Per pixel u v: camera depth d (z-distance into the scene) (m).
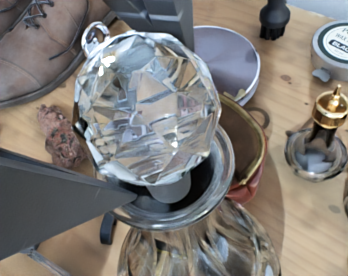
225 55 0.433
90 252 0.346
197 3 0.527
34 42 0.449
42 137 0.429
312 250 0.320
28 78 0.446
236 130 0.328
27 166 0.071
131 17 0.107
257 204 0.350
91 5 0.473
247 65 0.420
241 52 0.432
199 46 0.447
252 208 0.348
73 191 0.078
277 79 0.431
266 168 0.369
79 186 0.079
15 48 0.450
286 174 0.363
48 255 0.349
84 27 0.475
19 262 0.349
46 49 0.450
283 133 0.389
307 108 0.403
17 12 0.542
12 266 0.348
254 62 0.421
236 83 0.407
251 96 0.416
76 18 0.461
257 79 0.411
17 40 0.456
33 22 0.449
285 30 0.474
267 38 0.466
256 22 0.489
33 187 0.066
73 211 0.080
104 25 0.454
